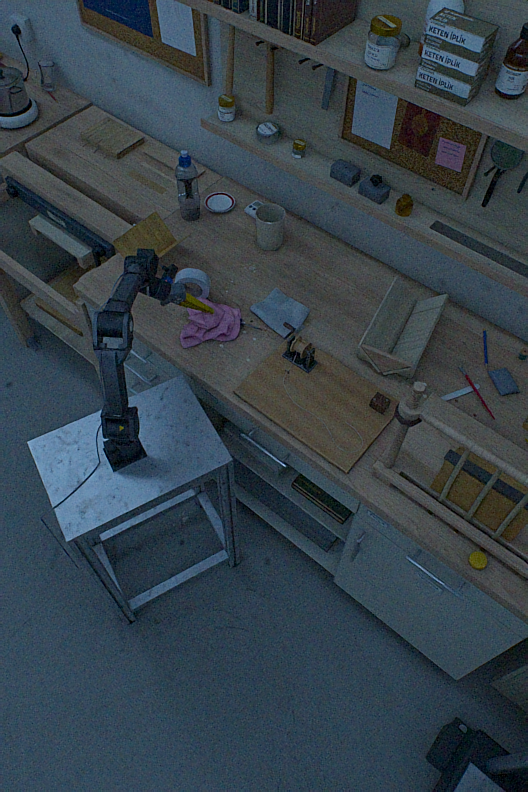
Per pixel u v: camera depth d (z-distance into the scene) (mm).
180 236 2129
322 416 1696
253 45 1814
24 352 2965
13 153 2388
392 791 1970
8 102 2396
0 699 2112
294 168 1854
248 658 2192
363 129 1732
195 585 2338
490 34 1213
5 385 2854
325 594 2322
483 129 1288
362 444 1647
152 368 2058
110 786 1972
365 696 2126
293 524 2328
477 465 1573
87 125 2498
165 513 2392
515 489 1523
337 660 2191
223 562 2273
